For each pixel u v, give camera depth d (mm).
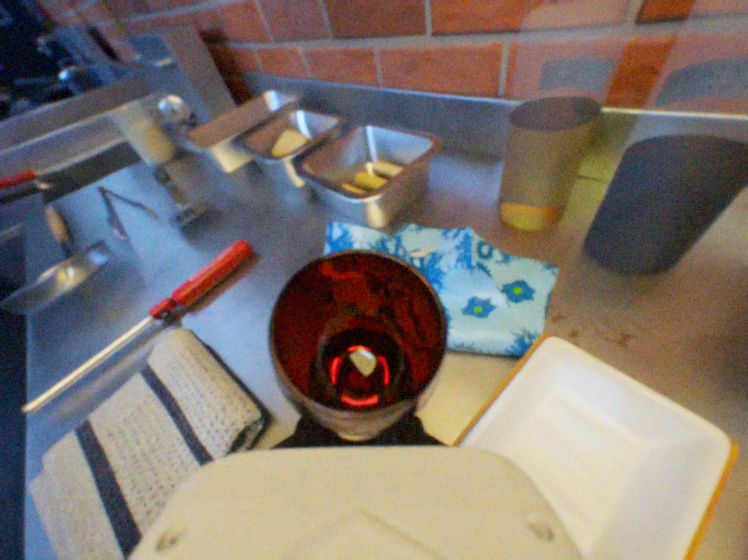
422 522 68
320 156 440
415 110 492
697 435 160
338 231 298
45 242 589
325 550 63
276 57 702
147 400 277
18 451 1349
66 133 993
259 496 74
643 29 276
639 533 148
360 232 291
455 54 400
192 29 771
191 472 228
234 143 594
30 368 370
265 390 280
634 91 303
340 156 463
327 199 429
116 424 268
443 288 290
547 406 200
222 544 64
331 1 491
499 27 347
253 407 245
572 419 191
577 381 197
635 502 160
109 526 216
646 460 172
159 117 1124
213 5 765
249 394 258
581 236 314
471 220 367
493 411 182
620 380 179
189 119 701
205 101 850
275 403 269
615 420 187
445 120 463
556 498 170
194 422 244
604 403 189
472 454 87
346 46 531
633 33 282
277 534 65
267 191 531
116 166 1041
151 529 70
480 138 439
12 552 1091
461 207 387
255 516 69
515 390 187
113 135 1064
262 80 796
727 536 167
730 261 263
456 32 382
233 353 316
